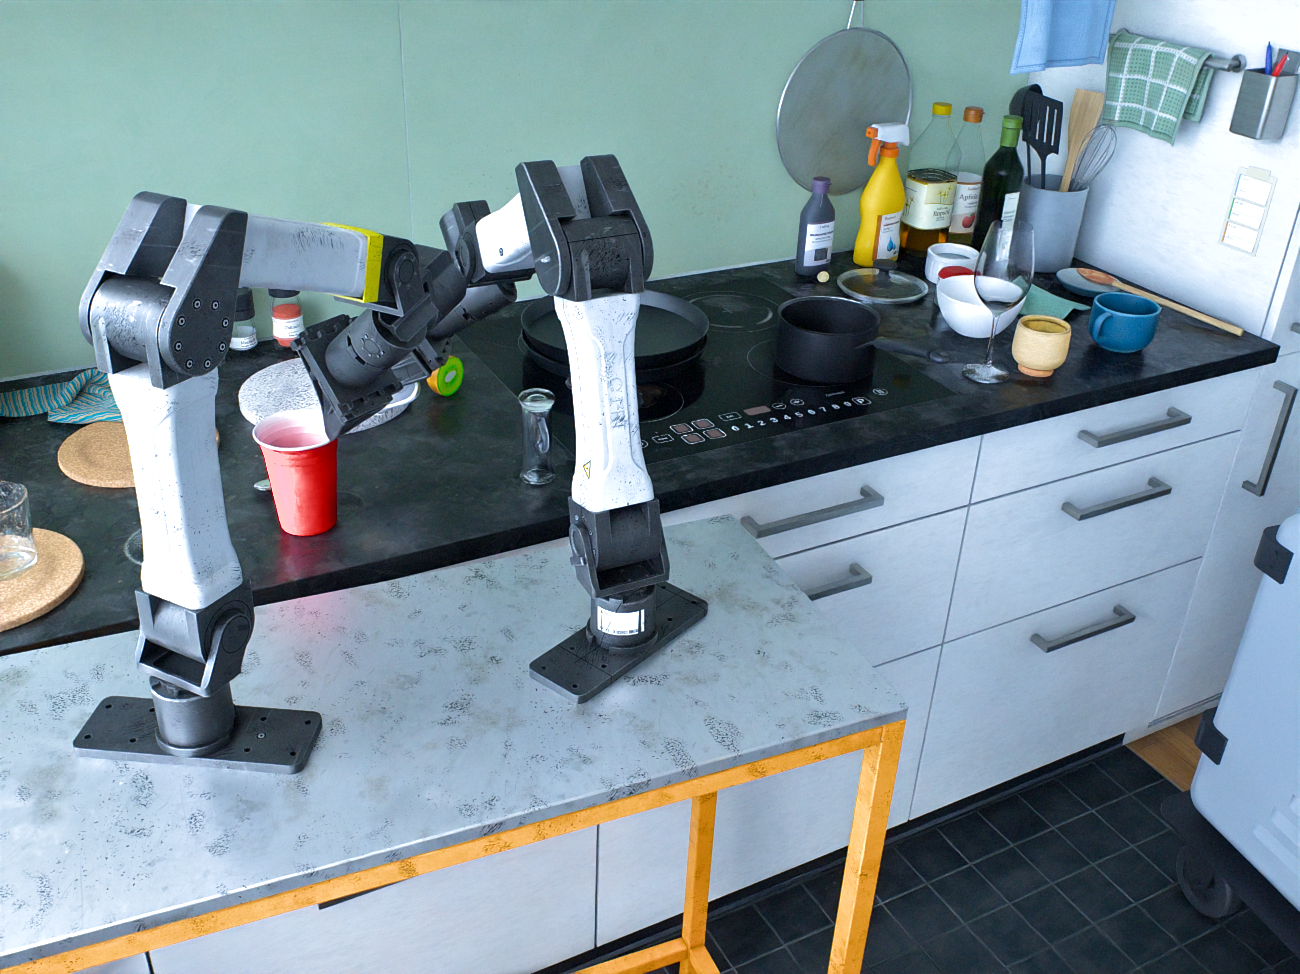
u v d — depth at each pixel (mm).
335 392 1199
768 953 1991
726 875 1934
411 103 1783
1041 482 1857
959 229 2291
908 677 1923
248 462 1513
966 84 2250
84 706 1094
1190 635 2284
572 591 1278
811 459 1575
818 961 1979
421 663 1165
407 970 1684
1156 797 2333
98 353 897
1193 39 1985
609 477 1115
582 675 1142
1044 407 1749
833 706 1131
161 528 951
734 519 1415
